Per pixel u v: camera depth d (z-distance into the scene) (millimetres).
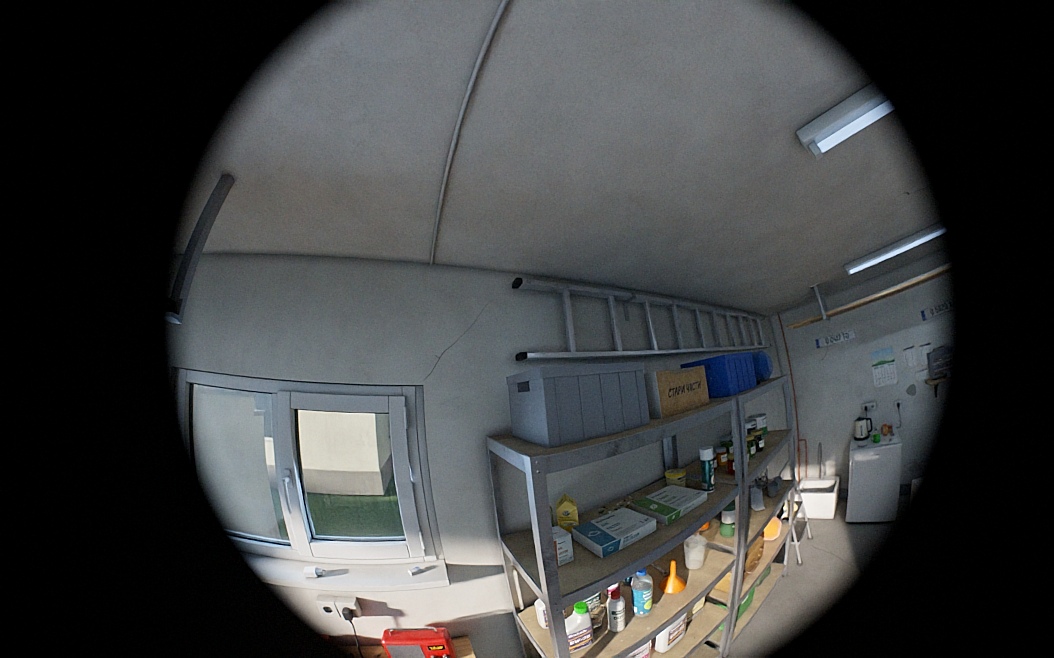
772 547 1057
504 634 636
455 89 372
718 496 865
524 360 1102
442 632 477
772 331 2782
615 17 257
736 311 2276
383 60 265
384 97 340
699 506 830
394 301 904
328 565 470
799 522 1424
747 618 758
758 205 773
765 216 836
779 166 570
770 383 1298
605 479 1114
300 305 704
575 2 231
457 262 1041
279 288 665
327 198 541
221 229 424
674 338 1634
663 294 1686
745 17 203
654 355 1464
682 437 1433
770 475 1968
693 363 1367
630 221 886
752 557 952
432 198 666
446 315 993
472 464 875
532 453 595
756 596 917
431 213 727
